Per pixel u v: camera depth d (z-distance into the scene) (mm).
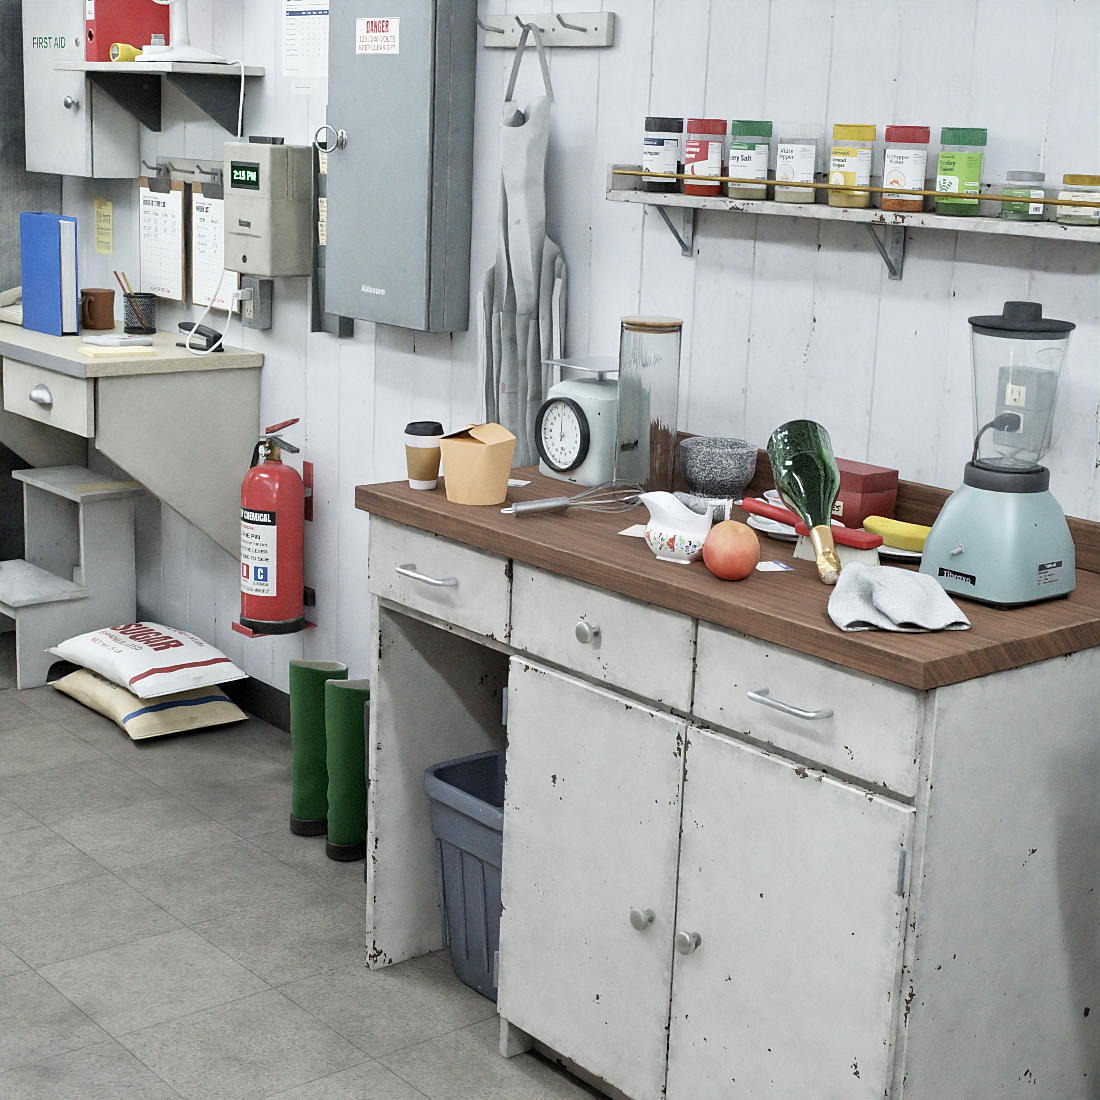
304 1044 2999
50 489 4841
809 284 3031
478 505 2943
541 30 3431
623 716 2624
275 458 4197
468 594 2878
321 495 4255
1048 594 2443
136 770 4204
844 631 2284
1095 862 2517
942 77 2779
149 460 4254
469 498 2941
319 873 3675
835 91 2942
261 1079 2886
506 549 2764
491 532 2787
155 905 3499
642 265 3334
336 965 3282
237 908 3499
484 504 2945
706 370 3239
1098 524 2637
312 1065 2934
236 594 4613
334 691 3654
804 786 2365
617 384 3151
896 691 2229
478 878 3108
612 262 3395
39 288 4575
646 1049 2671
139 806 3989
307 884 3620
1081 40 2589
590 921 2737
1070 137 2621
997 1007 2430
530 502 2855
